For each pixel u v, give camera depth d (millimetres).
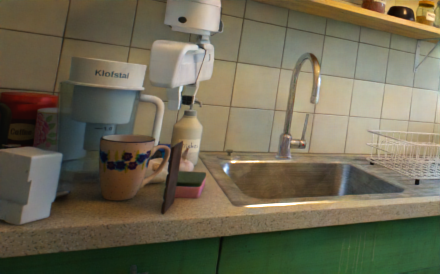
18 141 885
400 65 1652
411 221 969
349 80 1516
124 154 696
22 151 587
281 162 1217
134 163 708
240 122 1288
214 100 1242
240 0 1280
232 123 1274
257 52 1315
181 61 613
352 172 1300
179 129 1002
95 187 765
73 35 1041
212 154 1186
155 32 1147
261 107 1326
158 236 642
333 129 1481
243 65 1290
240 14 1281
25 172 565
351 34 1516
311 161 1278
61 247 572
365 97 1558
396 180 1179
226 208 739
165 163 782
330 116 1473
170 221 651
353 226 876
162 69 600
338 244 855
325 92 1459
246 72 1296
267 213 743
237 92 1281
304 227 786
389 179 1155
